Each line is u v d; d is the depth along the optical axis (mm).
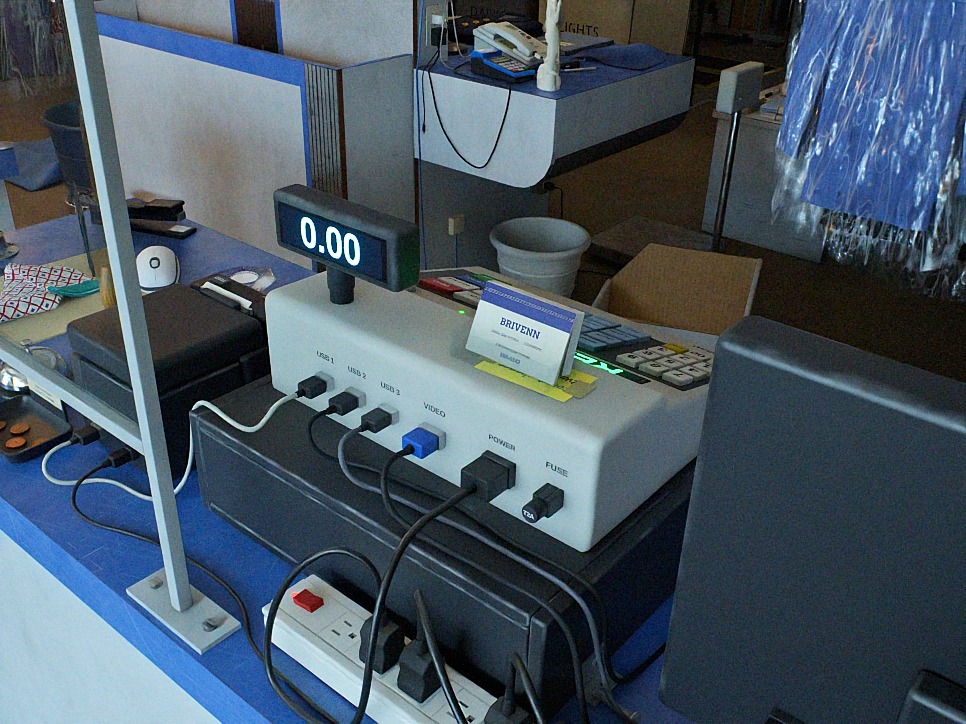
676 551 806
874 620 491
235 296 1014
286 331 867
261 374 999
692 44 6139
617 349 871
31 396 1060
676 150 5184
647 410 714
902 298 3583
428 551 715
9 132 5184
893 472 454
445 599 716
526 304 749
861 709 517
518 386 734
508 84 2713
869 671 505
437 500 769
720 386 500
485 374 749
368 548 760
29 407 1066
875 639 495
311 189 846
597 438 675
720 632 564
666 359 850
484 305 770
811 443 477
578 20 5370
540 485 721
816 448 476
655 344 915
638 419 705
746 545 527
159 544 875
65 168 4077
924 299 3580
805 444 480
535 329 742
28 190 4390
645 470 746
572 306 977
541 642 660
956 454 431
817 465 480
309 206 818
